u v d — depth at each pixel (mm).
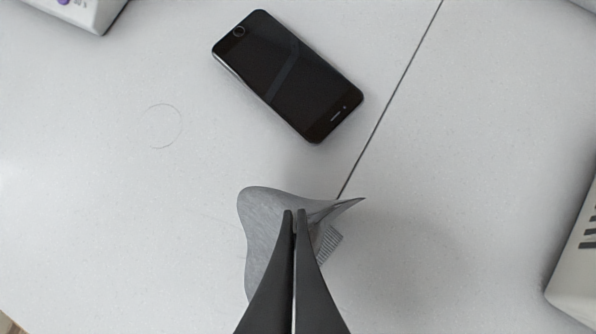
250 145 322
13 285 303
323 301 111
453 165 310
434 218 301
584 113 315
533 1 344
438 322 282
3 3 375
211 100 334
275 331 103
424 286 289
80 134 333
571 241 274
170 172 320
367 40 341
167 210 313
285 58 319
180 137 327
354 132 321
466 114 320
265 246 189
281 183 313
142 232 309
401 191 307
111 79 344
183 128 329
